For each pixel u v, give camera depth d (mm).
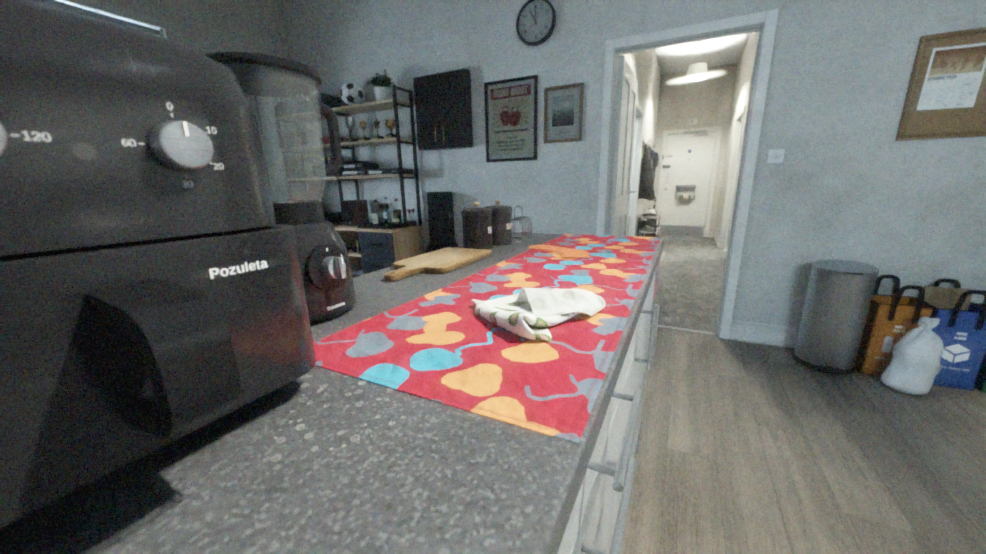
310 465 273
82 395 218
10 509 198
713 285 3978
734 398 1913
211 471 269
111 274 225
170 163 239
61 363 210
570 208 2923
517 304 615
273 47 3748
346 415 332
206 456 284
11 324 192
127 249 230
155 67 239
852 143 2105
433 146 3249
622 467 406
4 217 187
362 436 304
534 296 585
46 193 199
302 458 280
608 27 2512
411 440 298
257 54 455
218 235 279
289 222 529
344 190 3982
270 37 3712
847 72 2047
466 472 263
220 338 219
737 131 5660
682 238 7238
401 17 3191
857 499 1298
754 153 2306
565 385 373
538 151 2930
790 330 2439
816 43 2075
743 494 1328
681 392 1977
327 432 309
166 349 196
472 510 232
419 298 671
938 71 1891
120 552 210
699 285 3989
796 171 2246
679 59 6210
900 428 1660
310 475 263
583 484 417
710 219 7272
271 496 246
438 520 226
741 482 1381
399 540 214
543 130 2873
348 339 495
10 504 198
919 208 2046
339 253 567
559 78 2730
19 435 198
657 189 7569
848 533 1175
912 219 2069
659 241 1256
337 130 625
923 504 1273
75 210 209
